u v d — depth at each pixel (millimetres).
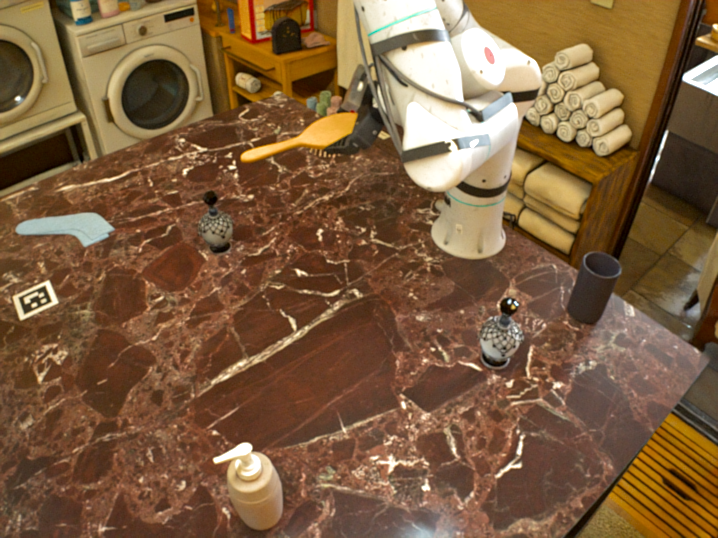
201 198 1298
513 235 1198
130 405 863
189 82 2630
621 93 1527
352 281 1087
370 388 897
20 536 684
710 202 2806
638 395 879
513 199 1704
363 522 727
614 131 1511
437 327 997
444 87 728
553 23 1593
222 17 2747
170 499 745
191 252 1150
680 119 2708
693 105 2616
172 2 2421
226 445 815
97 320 1002
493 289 1071
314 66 2354
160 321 1003
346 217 1242
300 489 764
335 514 736
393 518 732
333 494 758
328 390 894
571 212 1509
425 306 1037
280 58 2224
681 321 2238
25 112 2297
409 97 741
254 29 2323
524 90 910
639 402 868
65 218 1233
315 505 746
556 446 812
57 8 2489
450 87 731
